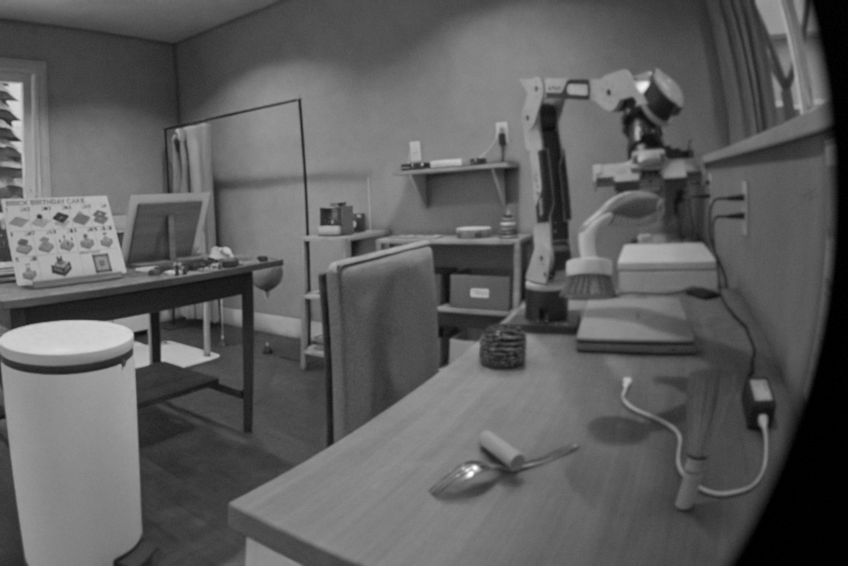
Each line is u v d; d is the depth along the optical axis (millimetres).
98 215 1943
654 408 354
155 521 1479
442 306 2390
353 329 856
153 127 4526
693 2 1293
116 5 3688
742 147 501
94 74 4226
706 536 133
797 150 226
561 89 675
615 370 492
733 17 1033
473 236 2274
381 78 2989
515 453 353
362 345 864
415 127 2810
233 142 4127
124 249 2149
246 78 3978
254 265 2010
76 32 4151
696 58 1335
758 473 132
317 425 2093
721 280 771
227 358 3265
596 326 625
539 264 770
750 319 414
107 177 4249
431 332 1031
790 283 245
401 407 574
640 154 463
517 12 2191
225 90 4180
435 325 1045
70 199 1911
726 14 1085
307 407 2314
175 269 1954
